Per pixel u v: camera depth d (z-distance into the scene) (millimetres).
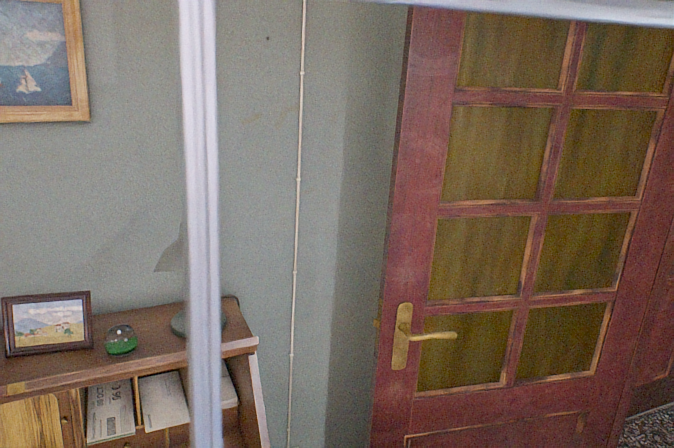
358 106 1395
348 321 1626
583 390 1575
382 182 1508
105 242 1235
